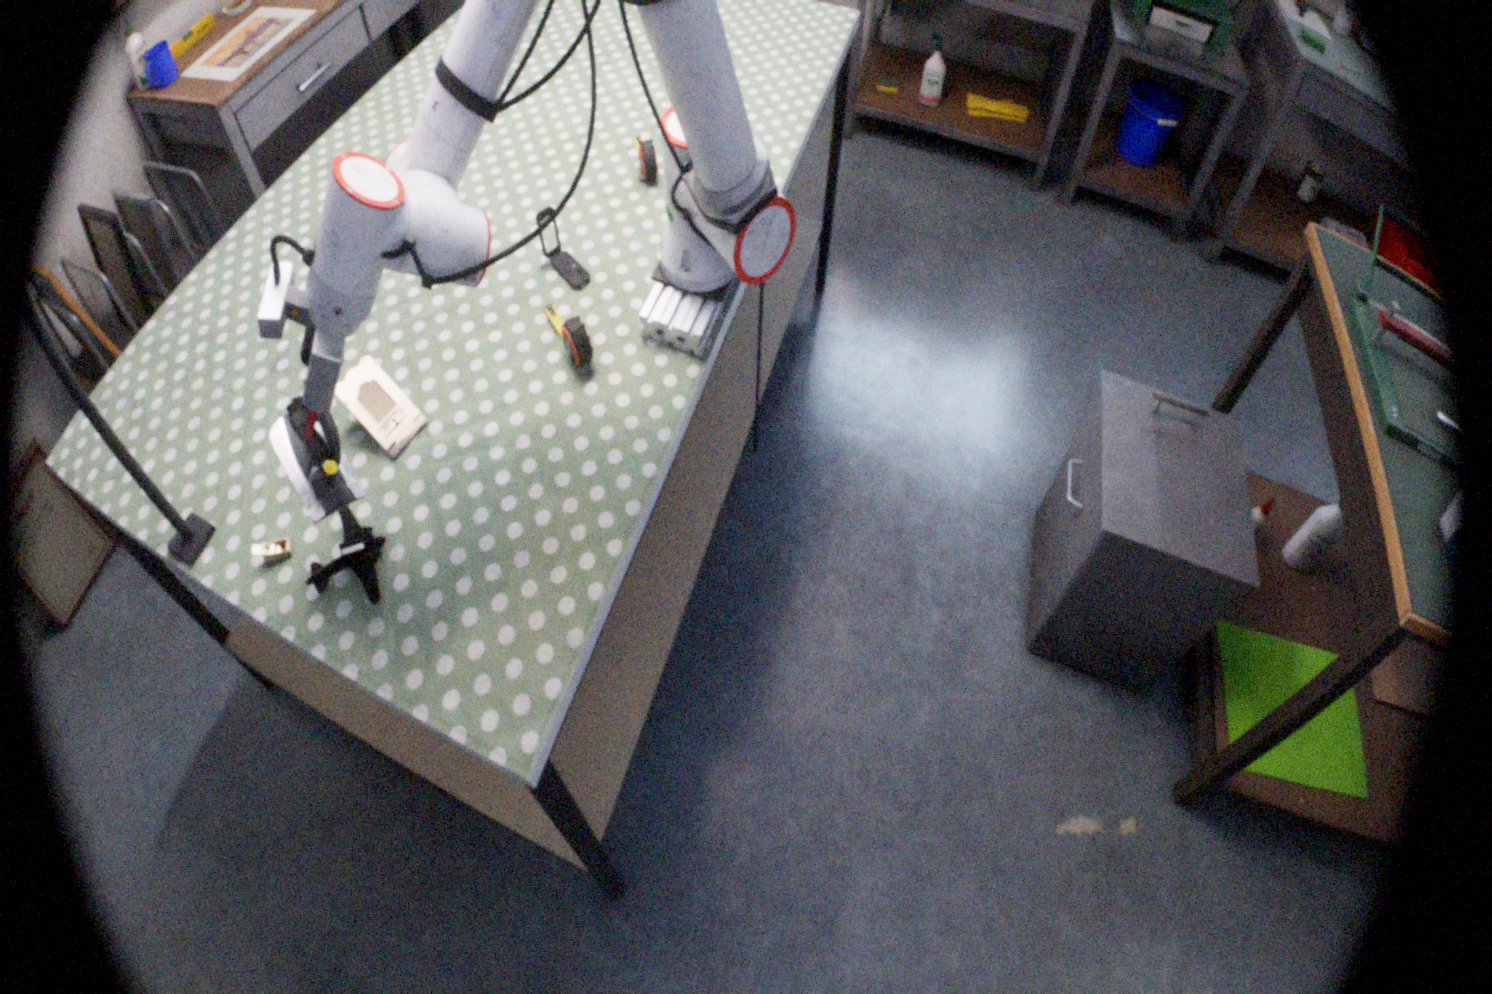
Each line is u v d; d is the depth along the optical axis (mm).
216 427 1044
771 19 1770
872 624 1790
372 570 895
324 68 1833
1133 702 1676
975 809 1550
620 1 744
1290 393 2243
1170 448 1467
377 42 2611
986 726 1650
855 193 2768
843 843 1514
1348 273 1300
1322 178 2517
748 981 1372
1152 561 1368
